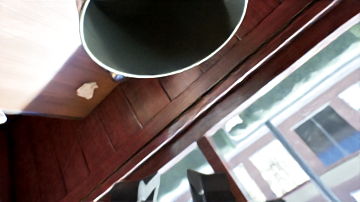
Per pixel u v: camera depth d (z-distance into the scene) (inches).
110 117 31.32
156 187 8.04
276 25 22.30
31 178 37.14
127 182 6.05
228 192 5.76
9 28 18.96
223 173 6.22
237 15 14.96
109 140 30.61
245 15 24.42
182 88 26.53
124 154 28.48
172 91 27.14
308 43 21.98
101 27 14.20
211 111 25.50
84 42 9.88
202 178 6.04
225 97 25.03
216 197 5.53
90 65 26.43
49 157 36.12
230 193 5.70
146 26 17.46
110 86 31.34
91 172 31.03
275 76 22.88
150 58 15.50
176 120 26.39
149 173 27.93
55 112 29.56
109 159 29.53
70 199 31.57
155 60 15.58
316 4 20.89
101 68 27.74
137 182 6.01
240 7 14.39
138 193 5.78
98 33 13.25
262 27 22.96
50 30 20.61
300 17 21.34
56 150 35.62
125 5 17.42
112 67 12.21
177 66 15.90
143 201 7.40
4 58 20.65
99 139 31.51
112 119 31.06
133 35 16.30
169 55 16.29
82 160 32.34
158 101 27.87
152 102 28.30
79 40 23.02
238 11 14.73
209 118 25.46
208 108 24.87
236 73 23.33
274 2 23.14
